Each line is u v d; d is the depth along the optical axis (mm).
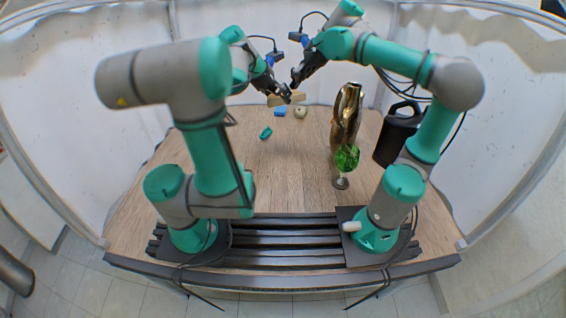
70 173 375
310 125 966
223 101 231
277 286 408
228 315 842
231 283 407
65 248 934
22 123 210
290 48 948
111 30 454
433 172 654
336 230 482
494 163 390
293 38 484
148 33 658
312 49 439
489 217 359
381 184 355
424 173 376
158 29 712
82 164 422
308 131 922
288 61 990
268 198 613
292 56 982
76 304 664
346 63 999
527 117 274
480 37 380
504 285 443
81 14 314
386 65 277
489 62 363
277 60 528
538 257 323
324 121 1002
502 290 444
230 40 377
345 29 286
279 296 941
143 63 163
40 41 211
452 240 467
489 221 362
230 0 779
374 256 415
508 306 640
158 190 303
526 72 257
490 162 409
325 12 831
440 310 774
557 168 300
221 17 833
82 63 369
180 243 390
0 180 440
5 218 570
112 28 458
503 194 347
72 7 254
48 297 595
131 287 869
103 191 508
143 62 163
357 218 451
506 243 493
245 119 1008
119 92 172
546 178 347
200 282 403
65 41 287
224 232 465
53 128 314
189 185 330
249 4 796
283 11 820
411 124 569
